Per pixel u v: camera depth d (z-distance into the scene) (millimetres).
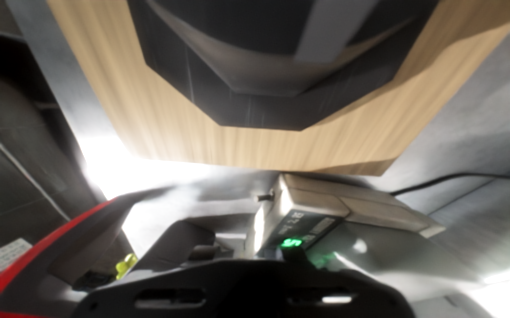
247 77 61
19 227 752
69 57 116
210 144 143
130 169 188
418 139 144
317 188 143
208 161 157
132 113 128
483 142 143
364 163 148
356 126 125
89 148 170
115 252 2553
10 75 872
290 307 53
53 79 126
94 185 1462
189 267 61
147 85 113
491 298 154
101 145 167
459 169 163
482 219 168
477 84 114
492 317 150
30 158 712
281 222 125
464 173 166
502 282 151
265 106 111
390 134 128
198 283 57
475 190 180
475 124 132
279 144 140
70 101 137
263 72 55
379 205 134
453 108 125
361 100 112
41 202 807
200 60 95
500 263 149
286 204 116
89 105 139
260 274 60
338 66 55
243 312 50
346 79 98
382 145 135
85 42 99
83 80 126
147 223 271
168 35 88
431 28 87
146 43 91
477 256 163
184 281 58
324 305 54
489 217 164
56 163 825
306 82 66
